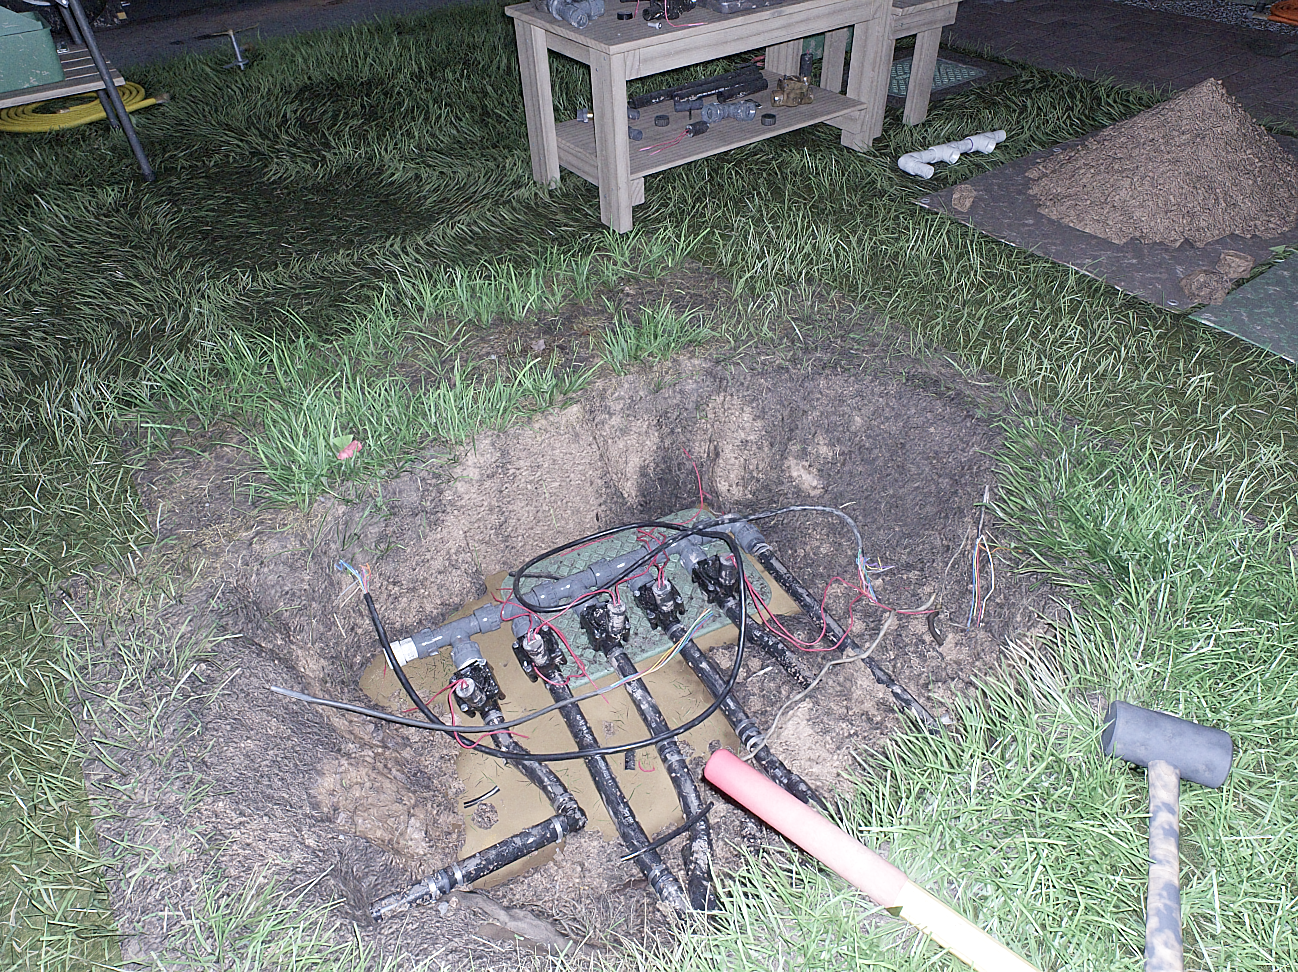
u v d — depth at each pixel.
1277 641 1.072
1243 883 0.878
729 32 1.953
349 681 1.428
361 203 2.281
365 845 1.088
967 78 2.904
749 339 1.703
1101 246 1.941
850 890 0.892
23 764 1.042
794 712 1.298
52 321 1.838
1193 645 1.087
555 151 2.251
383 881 1.111
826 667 1.331
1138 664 1.076
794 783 1.200
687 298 1.837
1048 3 3.604
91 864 0.895
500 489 1.561
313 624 1.382
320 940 0.902
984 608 1.386
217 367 1.624
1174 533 1.213
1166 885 0.856
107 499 1.409
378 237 2.120
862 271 1.904
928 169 2.267
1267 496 1.309
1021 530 1.265
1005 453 1.454
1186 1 3.560
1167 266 1.856
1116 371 1.582
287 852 1.016
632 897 1.117
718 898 1.068
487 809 1.285
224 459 1.476
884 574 1.554
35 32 2.194
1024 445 1.405
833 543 1.626
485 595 1.617
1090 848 0.905
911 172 2.285
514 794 1.310
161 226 2.196
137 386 1.606
